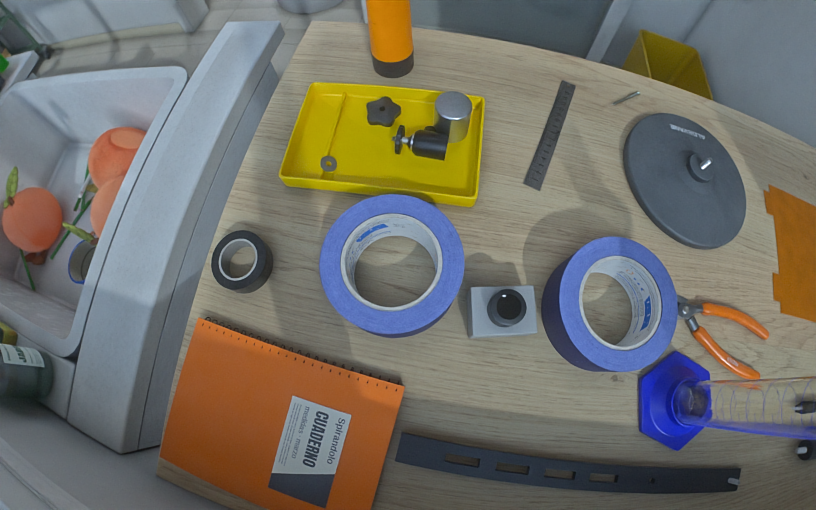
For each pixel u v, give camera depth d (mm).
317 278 343
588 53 1404
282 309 333
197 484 280
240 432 287
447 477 288
